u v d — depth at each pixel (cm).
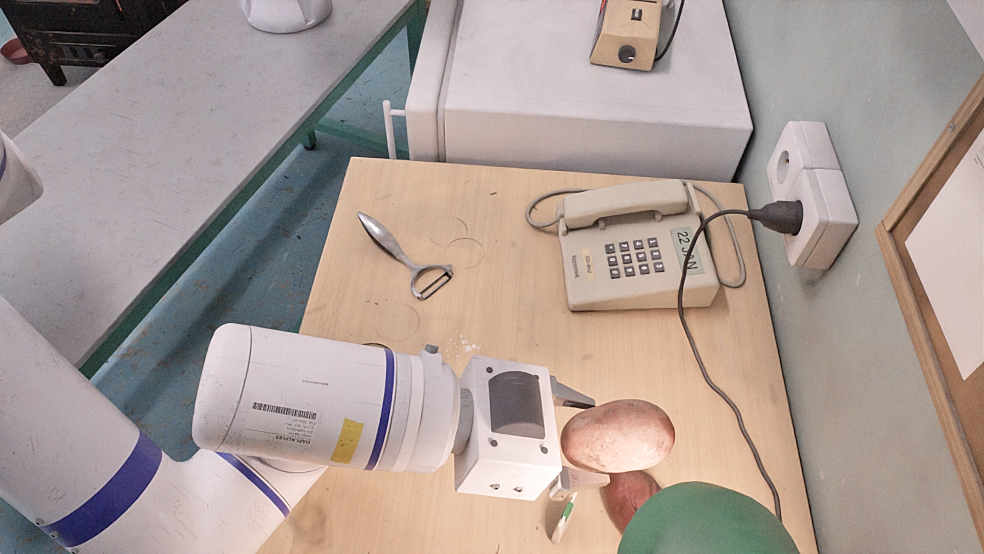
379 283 97.5
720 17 124.1
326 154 223.1
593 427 60.0
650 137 108.7
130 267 109.4
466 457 56.0
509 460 54.2
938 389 54.7
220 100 135.4
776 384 87.9
